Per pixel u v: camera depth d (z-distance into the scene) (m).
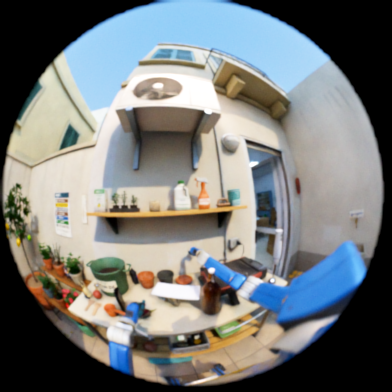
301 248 1.175
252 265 0.622
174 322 0.279
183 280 0.667
